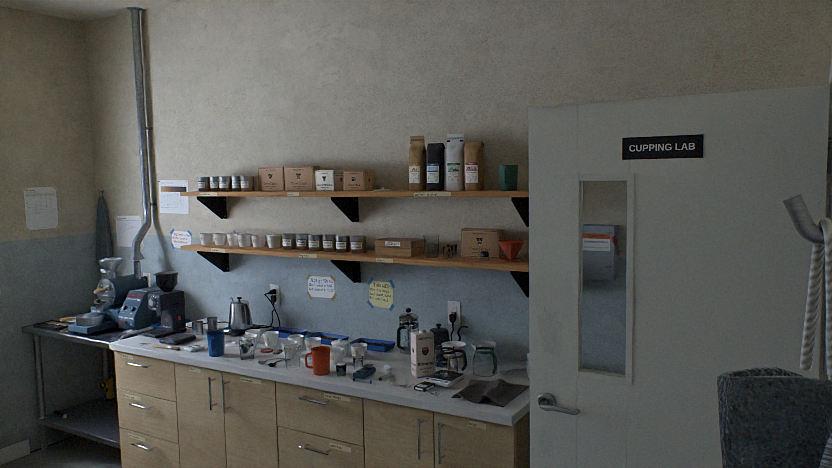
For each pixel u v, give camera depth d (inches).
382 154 137.47
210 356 133.01
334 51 141.25
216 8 157.51
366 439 112.90
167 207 172.60
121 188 181.74
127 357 144.30
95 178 187.19
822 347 76.03
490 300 127.96
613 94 112.64
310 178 140.96
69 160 180.85
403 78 133.25
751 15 101.13
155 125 172.30
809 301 12.57
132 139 177.48
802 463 12.17
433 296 134.38
